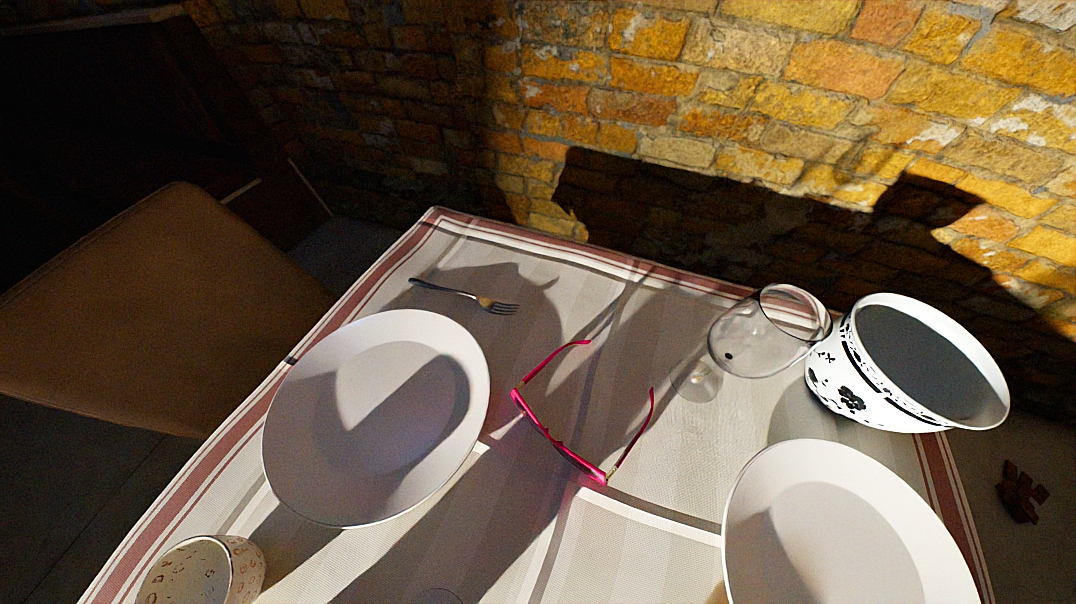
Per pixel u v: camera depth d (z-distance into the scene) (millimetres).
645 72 679
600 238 1190
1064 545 797
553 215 1172
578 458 259
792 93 618
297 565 249
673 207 965
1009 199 597
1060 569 759
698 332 413
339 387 343
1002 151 540
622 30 622
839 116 615
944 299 865
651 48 632
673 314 430
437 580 249
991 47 435
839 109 603
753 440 328
